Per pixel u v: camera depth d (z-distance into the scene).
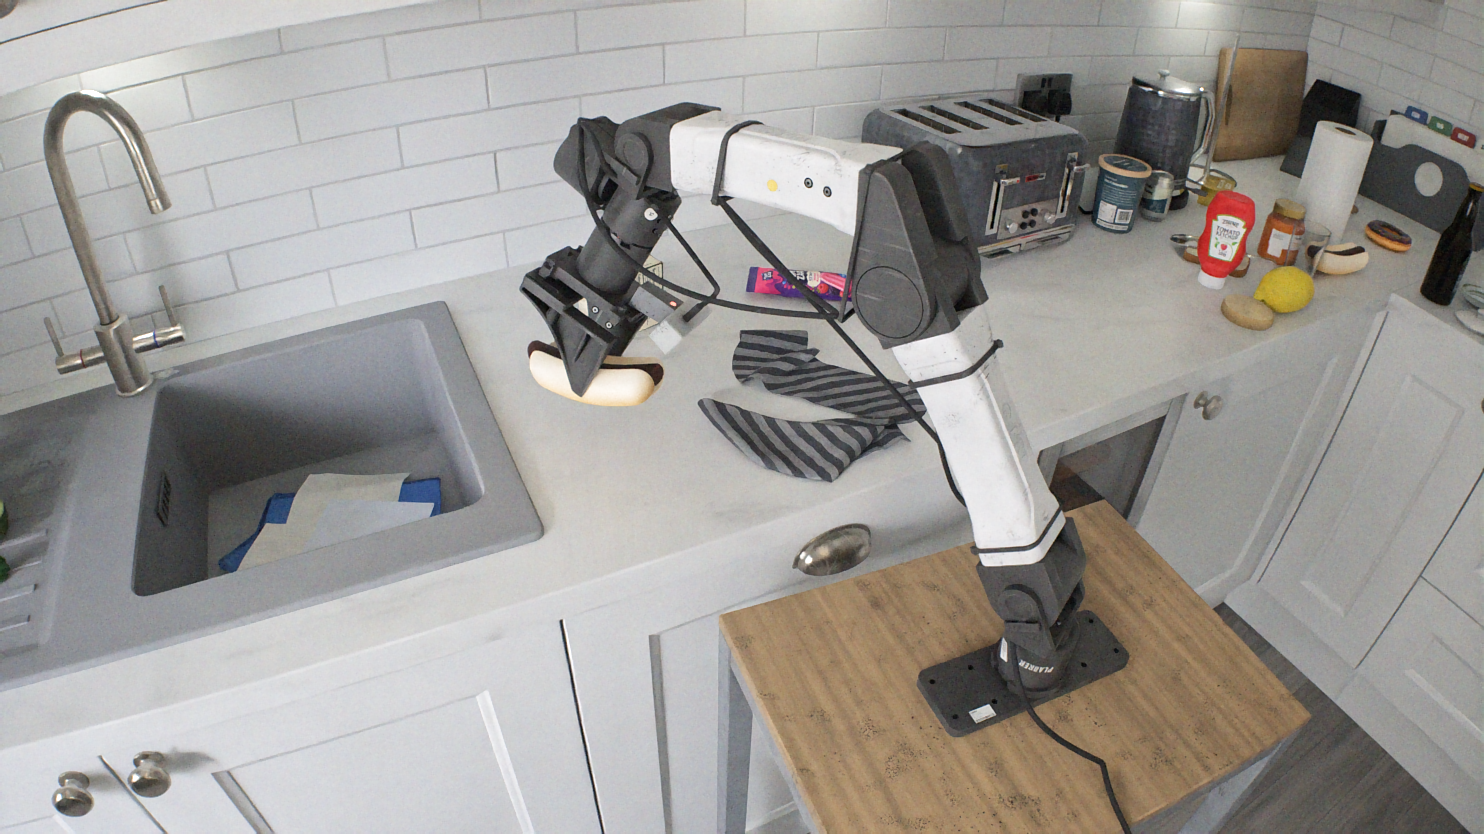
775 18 1.215
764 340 1.043
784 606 0.797
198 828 0.722
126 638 0.652
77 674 0.624
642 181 0.694
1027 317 1.147
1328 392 1.398
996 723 0.685
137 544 0.752
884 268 0.578
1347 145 1.273
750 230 0.666
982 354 0.609
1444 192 1.513
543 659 0.806
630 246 0.763
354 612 0.707
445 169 1.124
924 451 0.902
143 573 0.744
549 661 0.811
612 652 0.845
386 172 1.089
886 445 0.902
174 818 0.701
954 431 0.631
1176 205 1.508
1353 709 1.572
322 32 0.950
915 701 0.707
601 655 0.840
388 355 1.122
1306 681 1.674
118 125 0.746
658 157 0.679
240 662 0.653
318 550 0.754
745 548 0.816
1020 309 1.165
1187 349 1.088
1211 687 0.703
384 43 0.995
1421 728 1.368
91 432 0.896
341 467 1.148
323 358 1.079
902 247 0.561
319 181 1.050
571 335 0.792
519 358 1.045
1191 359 1.067
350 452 1.165
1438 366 1.240
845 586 0.818
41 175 0.865
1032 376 1.025
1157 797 0.616
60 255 0.926
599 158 0.699
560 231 1.255
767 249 0.668
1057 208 1.298
